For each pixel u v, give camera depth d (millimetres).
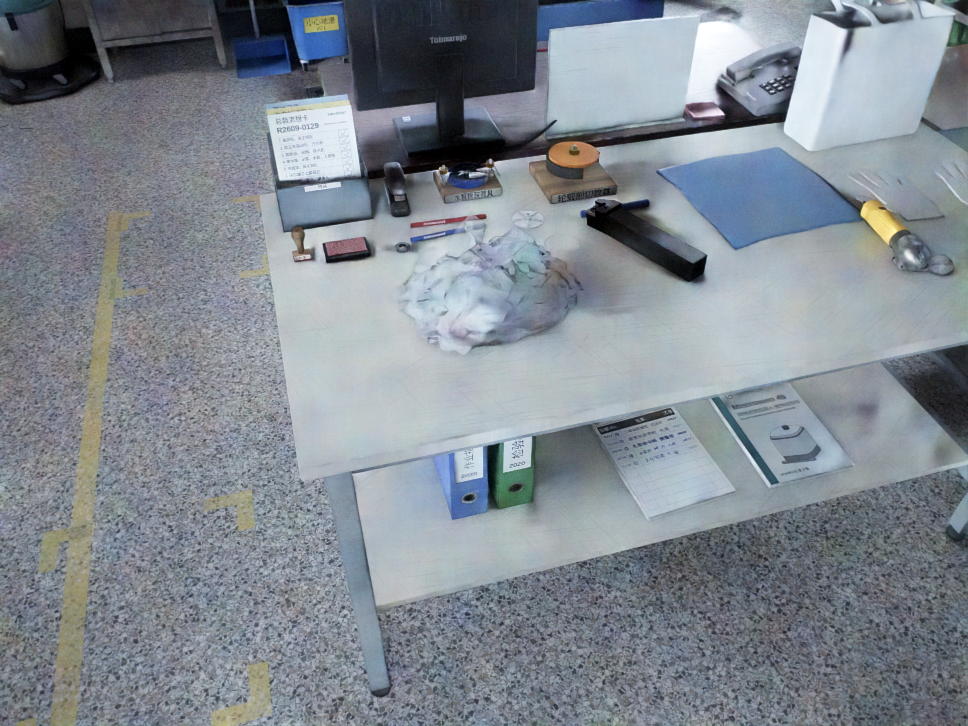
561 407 1164
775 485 1736
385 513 1691
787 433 1836
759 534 1915
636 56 1733
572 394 1183
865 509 1966
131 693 1634
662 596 1794
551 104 1754
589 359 1240
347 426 1139
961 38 2120
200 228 2913
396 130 1807
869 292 1361
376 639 1476
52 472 2068
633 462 1775
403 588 1559
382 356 1248
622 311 1326
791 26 4374
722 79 1986
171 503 1993
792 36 4265
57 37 3743
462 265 1425
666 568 1847
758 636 1720
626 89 1779
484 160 1752
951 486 2017
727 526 1932
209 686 1645
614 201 1490
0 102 3725
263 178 3176
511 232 1502
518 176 1655
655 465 1768
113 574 1843
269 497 2006
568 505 1704
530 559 1606
